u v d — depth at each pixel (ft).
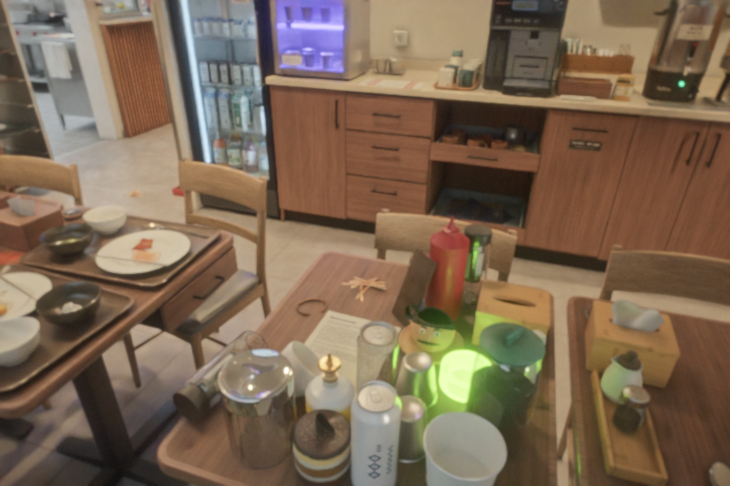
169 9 8.844
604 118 7.312
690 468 2.412
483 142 8.782
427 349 3.039
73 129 16.127
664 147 7.235
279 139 9.255
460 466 2.371
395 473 2.244
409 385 2.673
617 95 7.346
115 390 5.984
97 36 13.809
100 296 3.334
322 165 9.217
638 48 8.400
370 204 9.275
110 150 14.238
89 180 12.123
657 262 3.950
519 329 2.247
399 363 3.044
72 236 4.273
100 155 13.827
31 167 5.771
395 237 4.582
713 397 2.831
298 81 8.507
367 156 8.836
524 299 3.209
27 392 2.787
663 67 7.174
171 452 2.449
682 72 7.062
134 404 5.793
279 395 2.158
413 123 8.282
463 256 3.173
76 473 4.978
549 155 7.813
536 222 8.395
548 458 2.451
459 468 2.361
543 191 8.110
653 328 2.936
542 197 8.162
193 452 2.451
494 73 7.688
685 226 7.652
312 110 8.764
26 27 19.152
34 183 5.840
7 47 10.114
